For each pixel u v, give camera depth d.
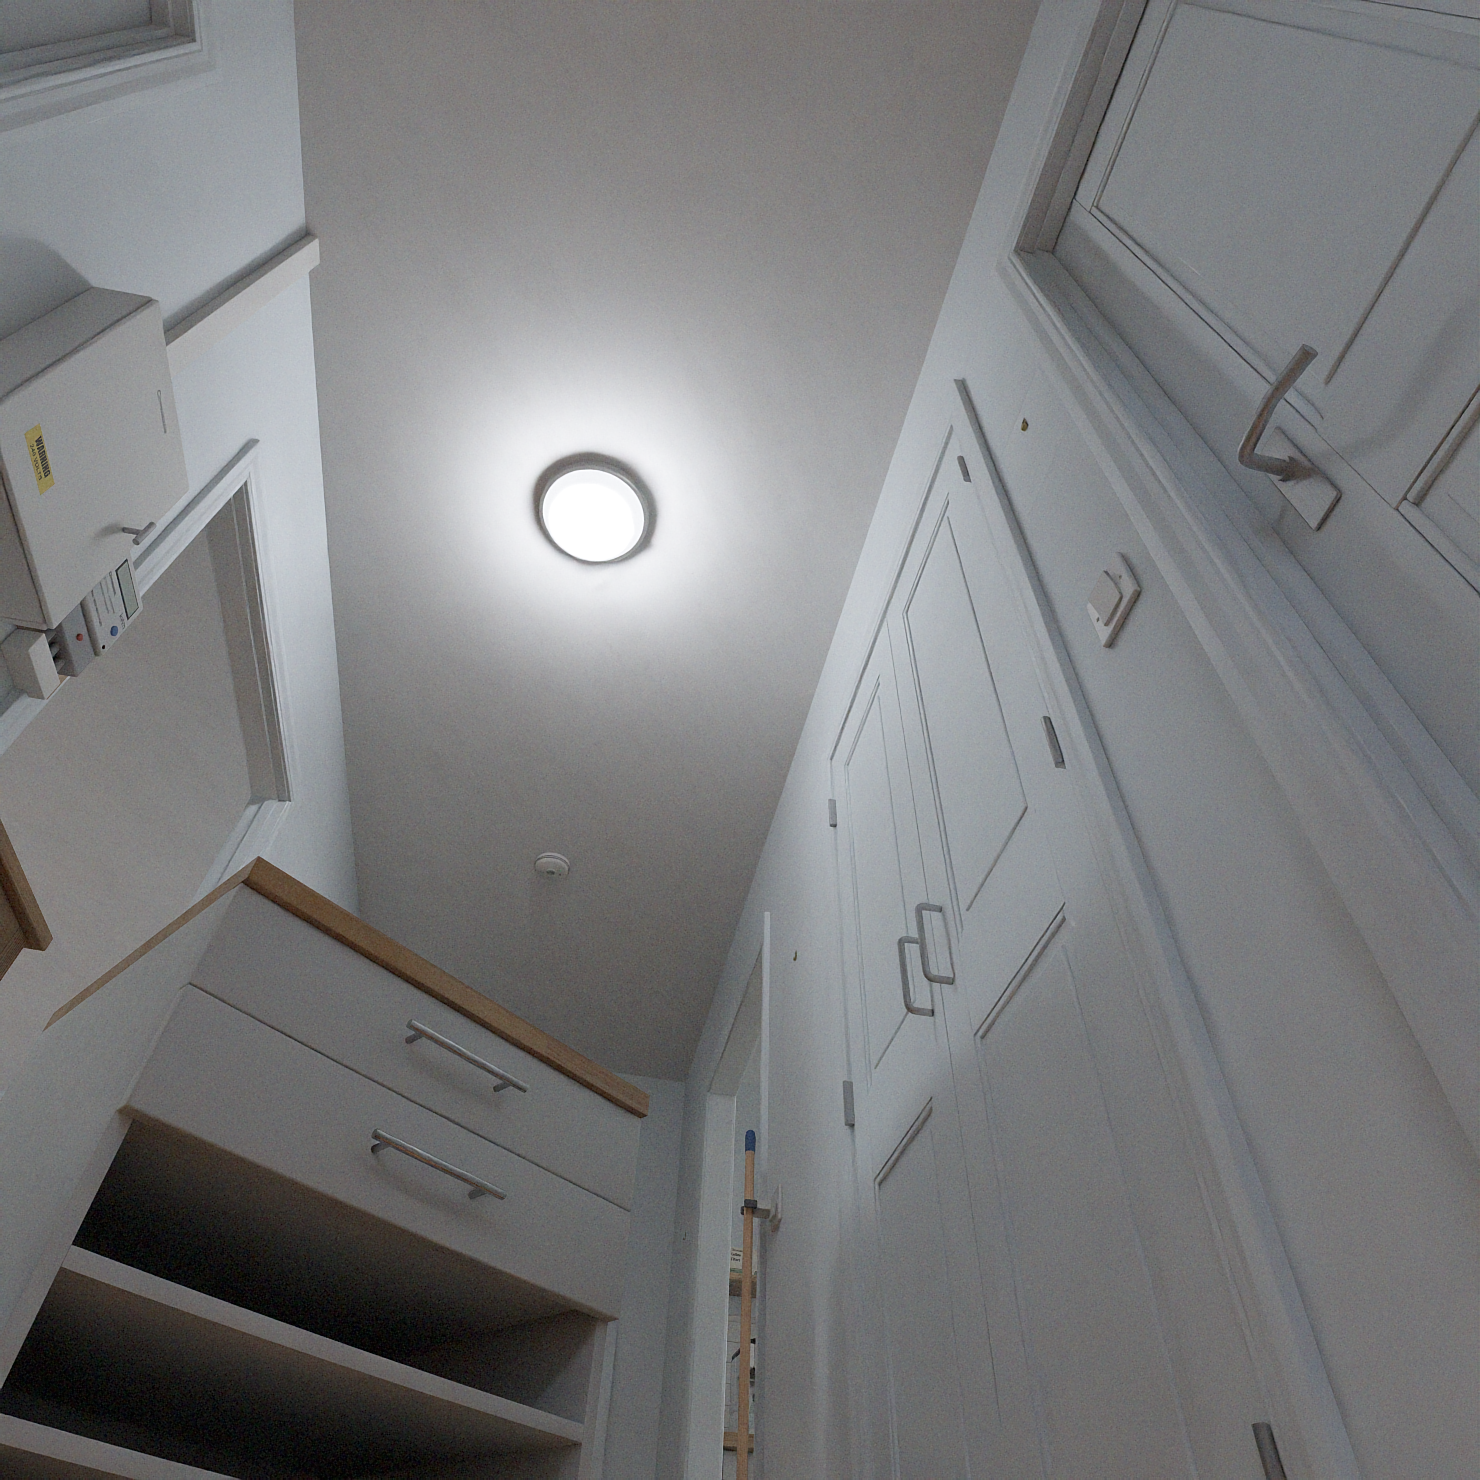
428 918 3.883
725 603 2.843
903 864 1.829
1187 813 0.936
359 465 2.593
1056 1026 1.127
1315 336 0.953
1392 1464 0.572
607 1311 1.364
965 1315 1.211
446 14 1.917
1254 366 1.053
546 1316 1.424
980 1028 1.343
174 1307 0.969
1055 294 1.563
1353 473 0.863
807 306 2.281
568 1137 1.466
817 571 2.760
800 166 2.085
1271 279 1.046
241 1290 1.419
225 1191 1.177
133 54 1.432
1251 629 0.865
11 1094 1.402
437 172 2.115
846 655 2.673
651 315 2.309
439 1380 1.150
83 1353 1.109
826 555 2.725
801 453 2.527
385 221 2.185
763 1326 2.228
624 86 1.995
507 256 2.230
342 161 2.104
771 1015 2.831
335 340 2.371
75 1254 0.923
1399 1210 0.609
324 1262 1.320
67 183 1.349
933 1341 1.299
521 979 4.136
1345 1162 0.662
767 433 2.495
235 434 2.051
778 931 2.955
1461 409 0.747
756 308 2.289
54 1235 0.917
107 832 3.621
